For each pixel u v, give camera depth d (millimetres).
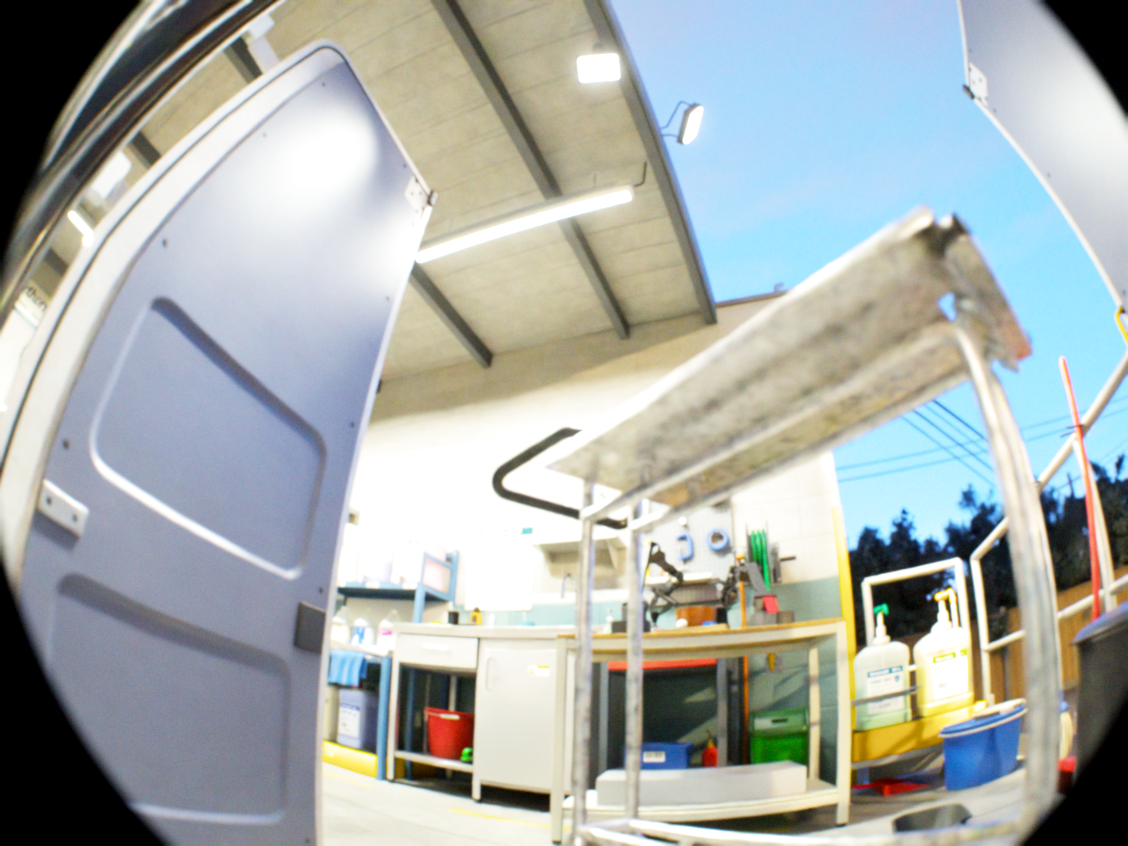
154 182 656
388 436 4127
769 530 2820
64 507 464
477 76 2129
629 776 837
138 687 524
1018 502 405
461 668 2386
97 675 452
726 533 2838
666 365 3562
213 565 753
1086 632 647
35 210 382
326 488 1096
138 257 641
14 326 2384
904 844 411
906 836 420
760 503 2913
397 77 2200
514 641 2375
